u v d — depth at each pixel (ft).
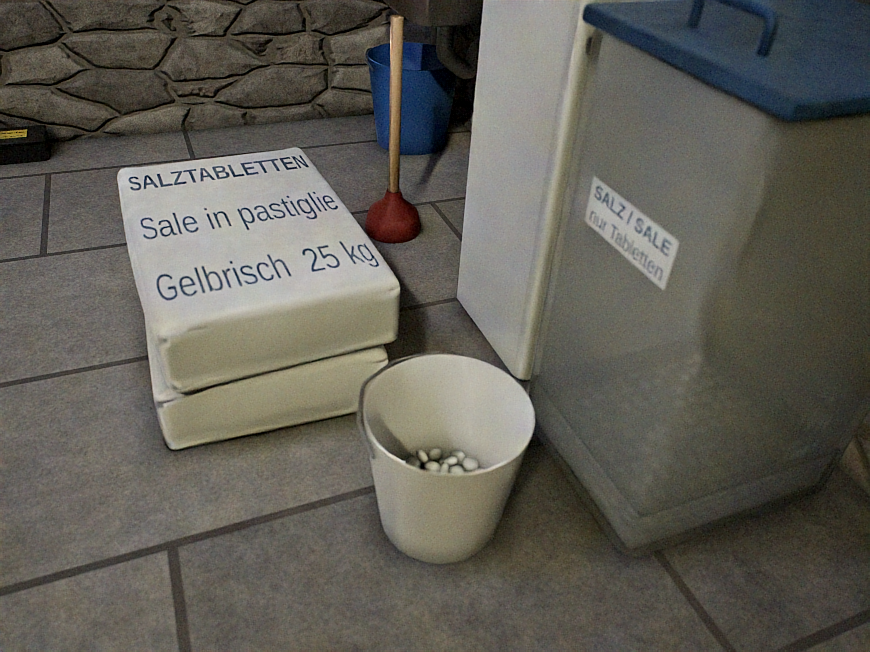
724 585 2.971
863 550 3.156
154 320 2.972
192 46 6.093
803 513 3.305
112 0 5.671
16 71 5.705
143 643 2.630
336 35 6.502
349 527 3.095
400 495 2.712
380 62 6.370
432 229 5.271
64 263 4.624
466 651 2.676
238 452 3.405
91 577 2.833
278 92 6.605
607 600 2.883
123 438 3.435
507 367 3.936
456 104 7.056
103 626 2.674
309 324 3.202
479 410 3.157
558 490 3.331
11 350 3.906
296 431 3.538
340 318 3.265
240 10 6.071
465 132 6.844
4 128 5.838
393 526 2.930
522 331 3.698
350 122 6.879
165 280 3.169
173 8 5.868
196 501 3.160
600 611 2.841
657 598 2.903
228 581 2.853
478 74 3.590
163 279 3.174
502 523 3.160
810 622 2.857
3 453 3.318
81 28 5.702
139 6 5.767
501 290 3.819
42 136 5.755
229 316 3.027
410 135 6.201
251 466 3.340
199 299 3.068
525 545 3.073
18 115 5.895
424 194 5.727
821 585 2.999
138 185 3.888
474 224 3.989
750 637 2.789
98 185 5.525
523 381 3.944
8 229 4.923
